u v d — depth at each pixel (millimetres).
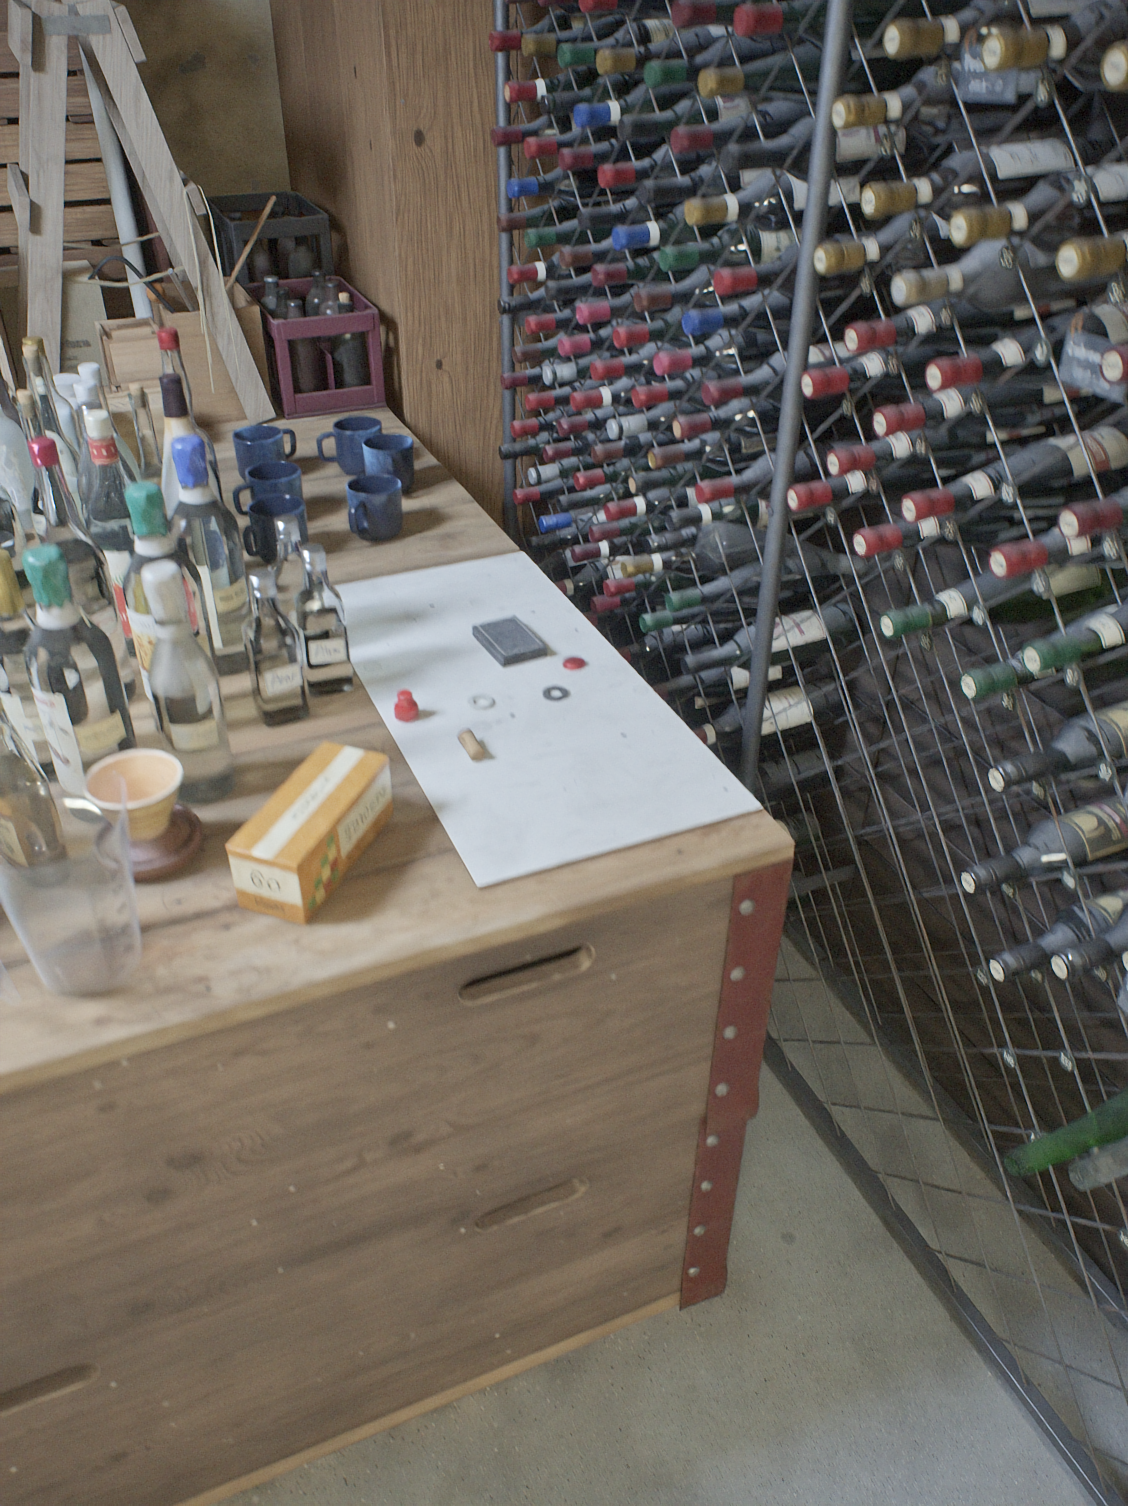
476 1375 1604
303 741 1411
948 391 1289
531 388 2483
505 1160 1358
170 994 1074
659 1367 1660
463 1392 1617
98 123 2316
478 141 2179
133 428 2088
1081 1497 1526
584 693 1487
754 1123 2000
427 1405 1596
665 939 1258
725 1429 1592
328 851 1158
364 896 1183
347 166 2404
